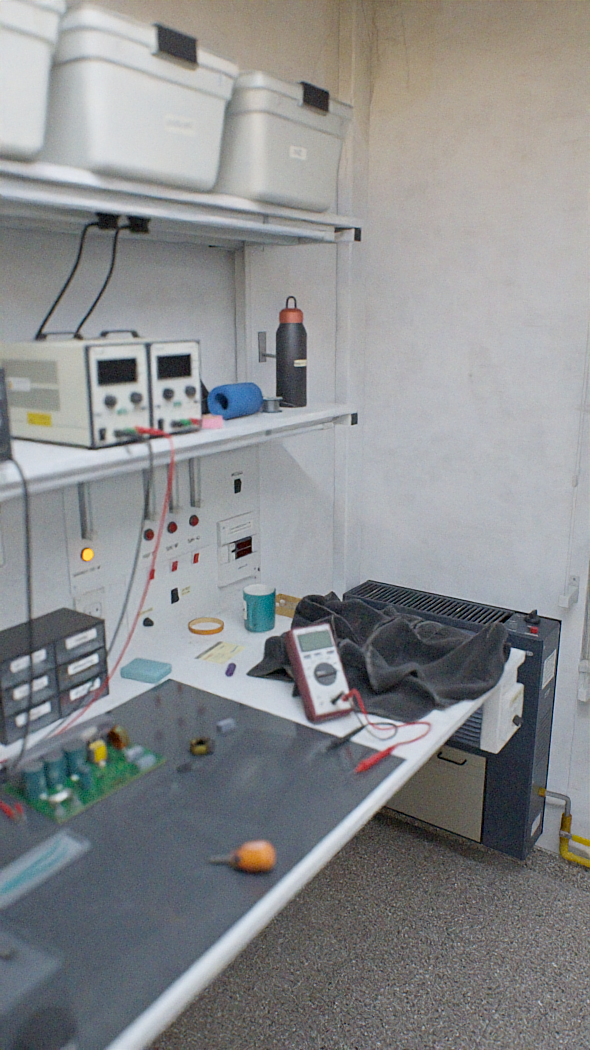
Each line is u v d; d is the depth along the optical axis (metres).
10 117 1.014
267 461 2.244
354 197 2.319
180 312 1.874
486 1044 1.947
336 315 2.418
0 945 0.965
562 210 2.085
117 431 1.293
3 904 1.023
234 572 2.057
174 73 1.207
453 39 2.148
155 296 1.801
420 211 2.302
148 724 1.477
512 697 1.713
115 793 1.267
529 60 2.053
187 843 1.148
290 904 2.405
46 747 1.308
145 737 1.432
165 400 1.383
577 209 2.064
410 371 2.427
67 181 1.140
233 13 1.872
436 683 1.619
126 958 0.945
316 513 2.496
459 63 2.152
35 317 1.550
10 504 1.489
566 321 2.139
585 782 2.393
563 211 2.085
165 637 1.874
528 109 2.079
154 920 1.004
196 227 1.578
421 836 2.714
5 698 1.445
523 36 2.049
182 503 1.876
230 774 1.318
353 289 2.388
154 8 1.678
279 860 1.112
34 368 1.308
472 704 1.558
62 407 1.290
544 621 2.315
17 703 1.428
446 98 2.192
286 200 1.518
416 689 1.533
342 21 2.208
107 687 1.590
